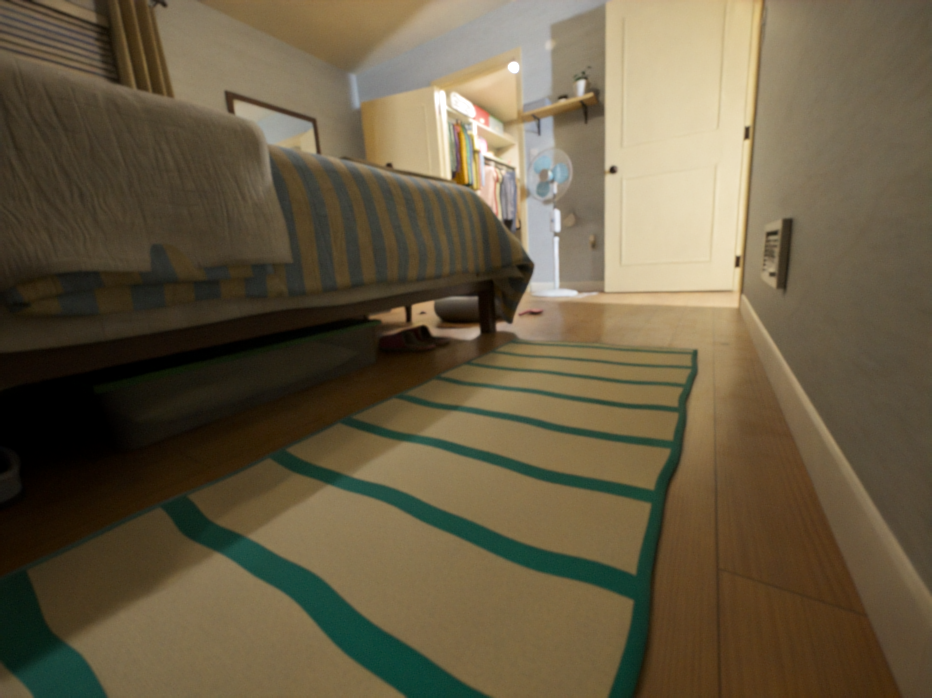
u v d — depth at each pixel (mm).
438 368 1205
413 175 1350
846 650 307
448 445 686
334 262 946
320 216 912
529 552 425
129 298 614
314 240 898
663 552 418
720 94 2401
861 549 353
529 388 953
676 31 2450
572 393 898
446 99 4383
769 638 320
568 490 531
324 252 921
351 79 4154
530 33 3134
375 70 4036
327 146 3938
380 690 297
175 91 2820
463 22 3390
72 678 321
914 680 260
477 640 331
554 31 3034
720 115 2421
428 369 1201
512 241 1591
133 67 2558
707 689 287
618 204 2826
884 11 394
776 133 1076
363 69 4073
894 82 362
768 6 1472
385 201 1108
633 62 2600
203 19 2950
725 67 2362
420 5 3129
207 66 2988
